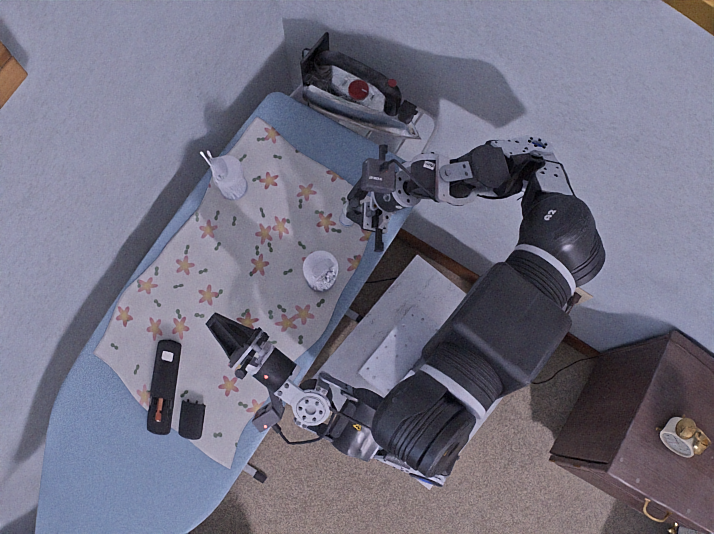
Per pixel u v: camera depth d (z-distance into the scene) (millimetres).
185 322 970
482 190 787
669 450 1165
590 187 1015
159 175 1051
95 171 850
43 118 665
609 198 1004
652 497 1137
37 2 534
